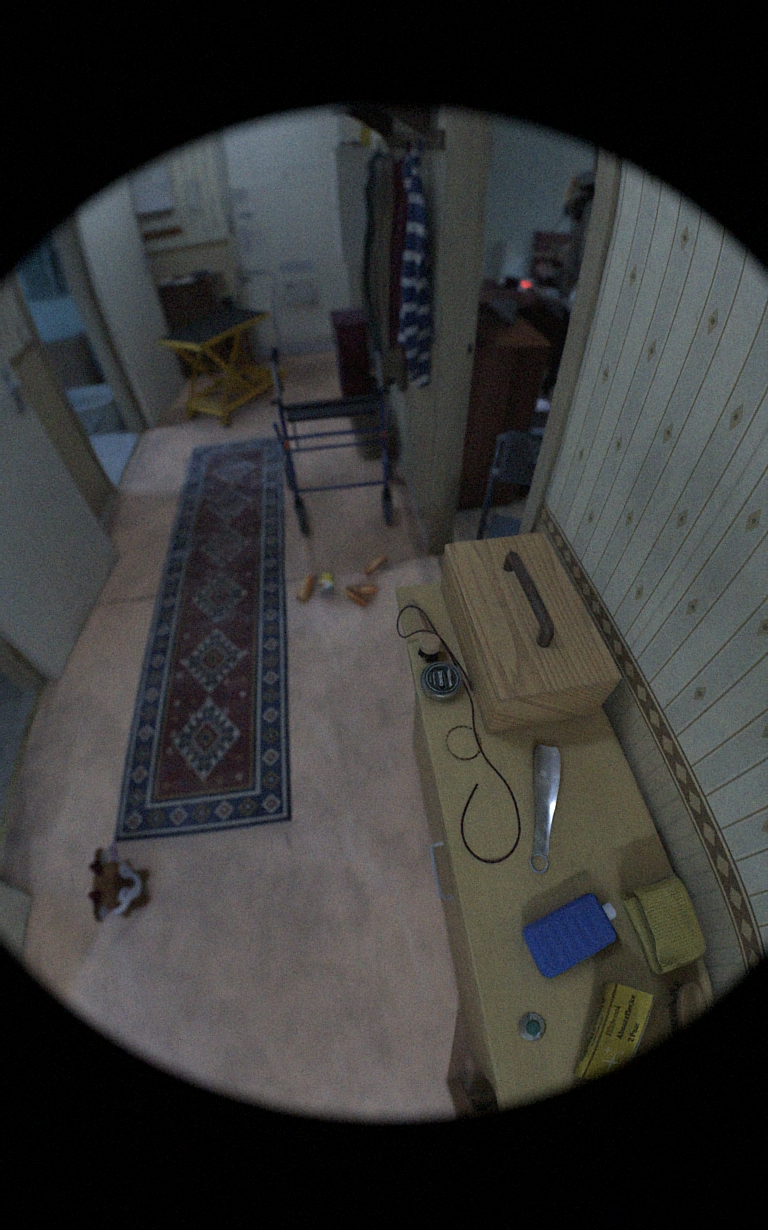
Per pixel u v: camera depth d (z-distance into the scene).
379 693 1.828
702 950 0.485
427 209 1.438
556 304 1.819
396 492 2.676
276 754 1.670
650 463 0.586
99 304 2.546
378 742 1.696
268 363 3.984
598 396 0.681
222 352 3.729
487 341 1.895
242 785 1.597
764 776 0.445
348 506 2.603
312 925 1.316
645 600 0.642
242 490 2.723
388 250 1.865
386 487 2.295
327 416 2.067
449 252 1.291
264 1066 1.063
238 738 1.712
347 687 1.849
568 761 0.713
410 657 0.848
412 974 1.226
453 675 0.793
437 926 1.308
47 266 2.992
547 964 0.514
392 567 2.279
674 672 0.593
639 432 0.598
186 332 2.884
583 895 0.569
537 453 1.613
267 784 1.599
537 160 3.024
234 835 1.489
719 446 0.461
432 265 1.507
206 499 2.678
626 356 0.593
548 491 0.912
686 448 0.513
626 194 0.494
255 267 3.460
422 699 0.791
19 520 1.658
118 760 1.661
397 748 1.680
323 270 3.565
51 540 1.852
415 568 2.273
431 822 1.336
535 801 0.662
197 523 2.536
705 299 0.429
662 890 0.537
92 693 1.850
